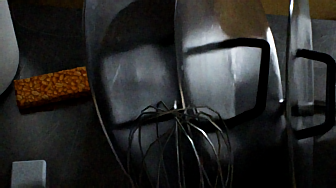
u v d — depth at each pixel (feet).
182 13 2.234
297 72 2.565
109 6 2.346
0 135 3.219
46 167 3.122
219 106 2.444
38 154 3.159
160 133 2.458
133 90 2.368
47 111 3.285
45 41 3.515
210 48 2.445
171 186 2.445
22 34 3.544
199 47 2.345
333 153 2.933
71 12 3.615
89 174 3.097
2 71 3.236
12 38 3.282
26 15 3.612
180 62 2.172
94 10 2.250
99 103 2.178
